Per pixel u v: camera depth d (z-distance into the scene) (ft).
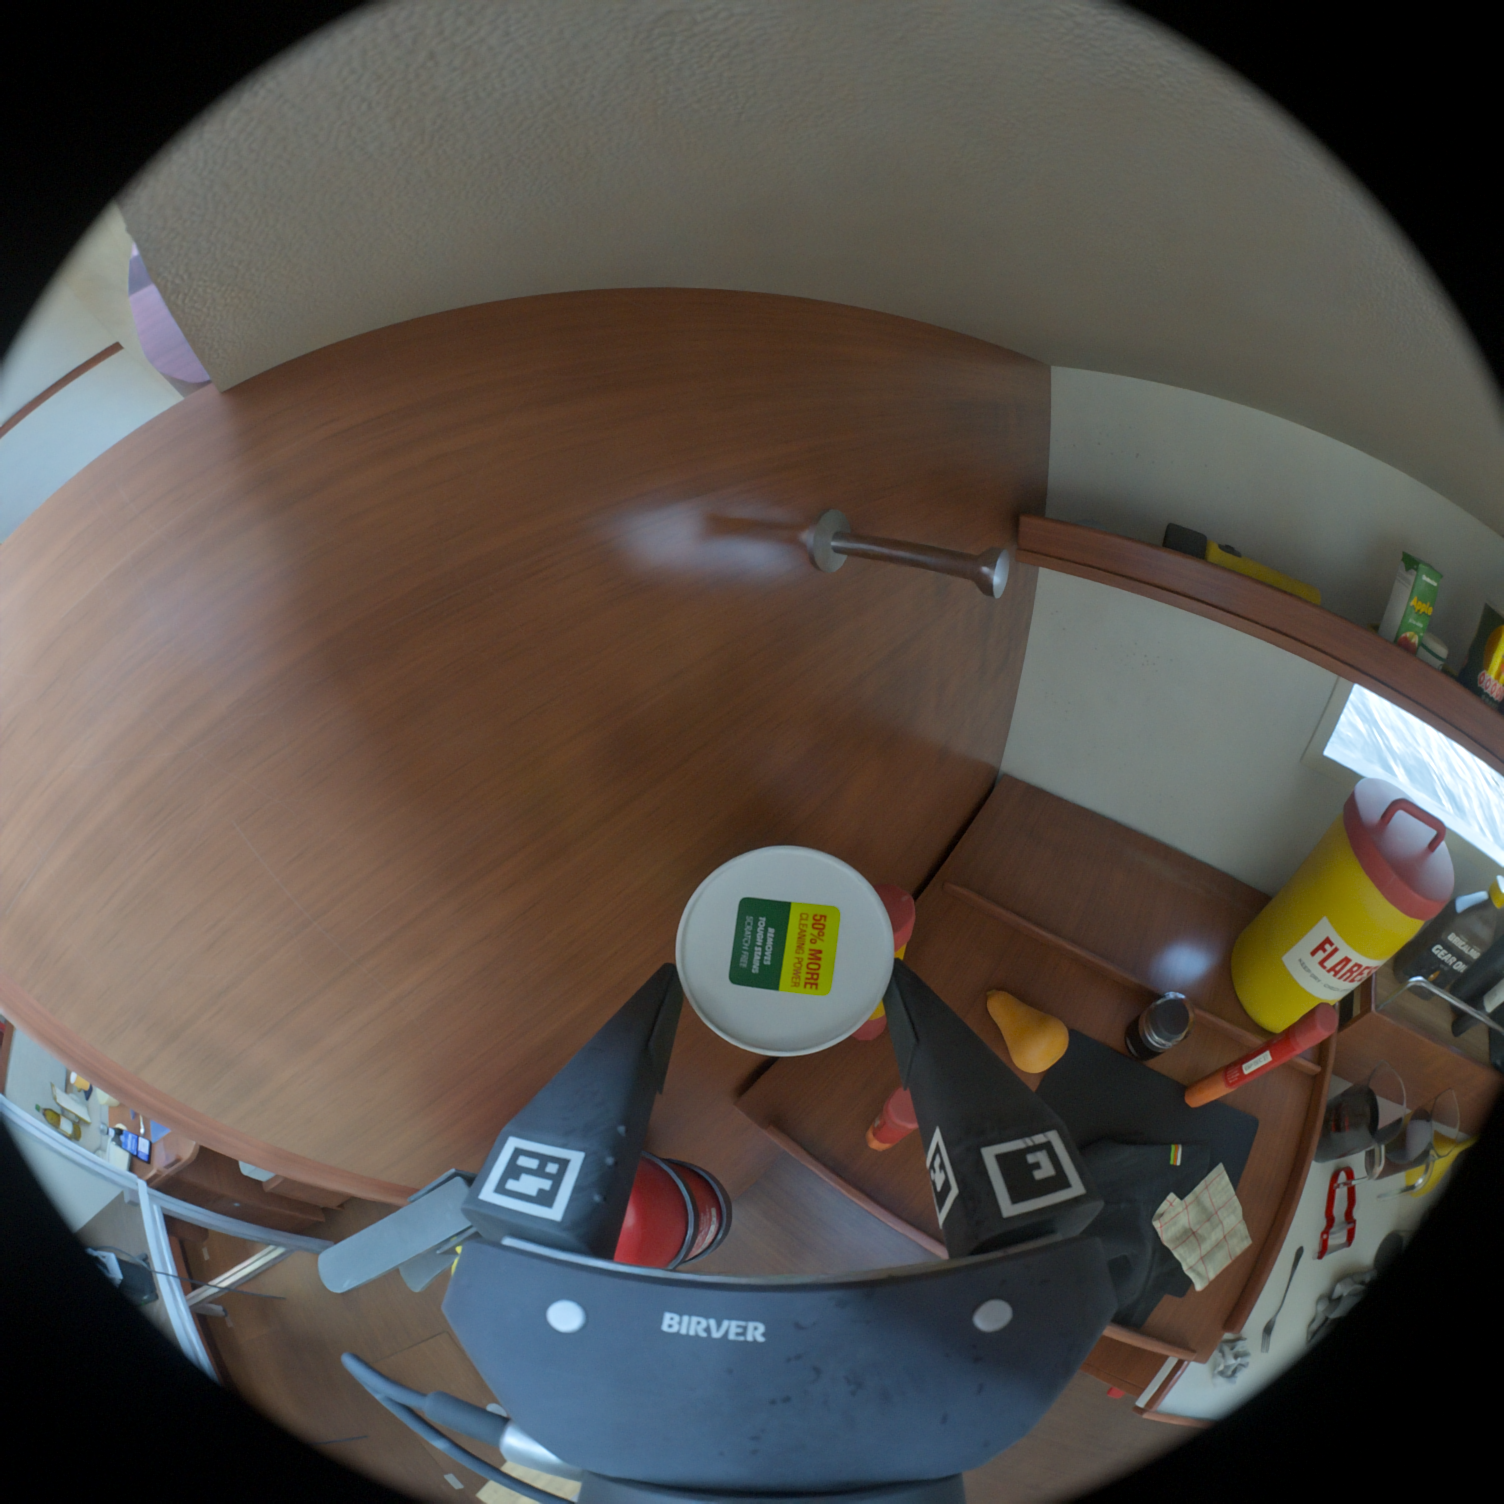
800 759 0.984
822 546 0.767
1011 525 1.478
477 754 0.501
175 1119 0.209
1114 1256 0.652
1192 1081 1.069
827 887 0.480
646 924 0.824
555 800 0.601
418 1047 0.539
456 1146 0.644
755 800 0.923
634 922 0.798
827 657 0.924
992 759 2.374
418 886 0.489
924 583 1.116
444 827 0.496
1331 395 0.283
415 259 0.167
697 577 0.637
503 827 0.556
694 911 0.491
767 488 0.660
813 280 0.448
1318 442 0.725
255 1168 1.790
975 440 1.082
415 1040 0.533
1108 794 2.163
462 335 0.308
